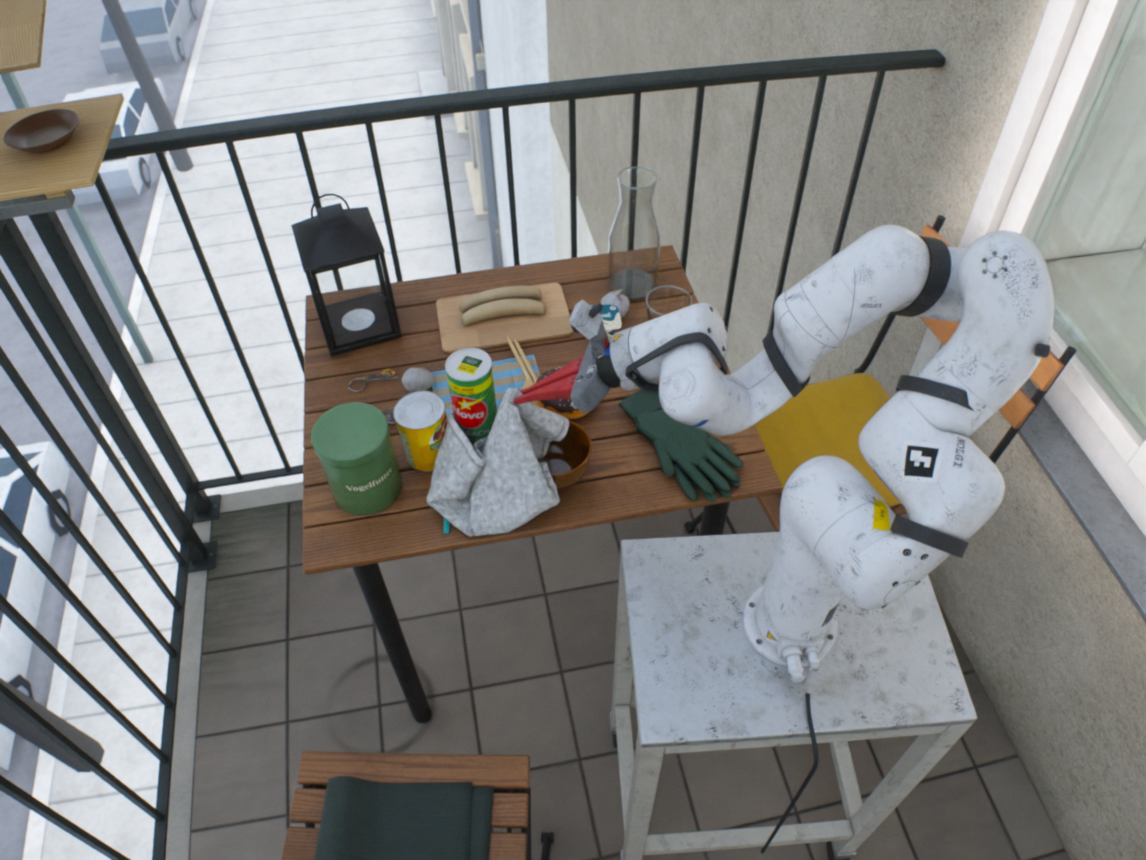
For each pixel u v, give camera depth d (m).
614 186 4.750
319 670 1.863
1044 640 1.585
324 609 1.964
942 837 1.617
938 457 0.821
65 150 1.182
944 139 1.649
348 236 1.353
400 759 1.282
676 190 3.563
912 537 0.817
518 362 1.456
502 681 1.847
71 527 1.404
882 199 1.928
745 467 1.315
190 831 1.630
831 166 2.149
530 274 1.626
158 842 1.522
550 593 1.991
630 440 1.352
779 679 1.084
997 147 1.493
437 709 1.805
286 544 2.082
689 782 1.700
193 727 1.774
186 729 1.771
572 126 1.562
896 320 1.959
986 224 1.566
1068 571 1.489
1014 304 0.780
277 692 1.828
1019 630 1.663
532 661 1.878
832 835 1.436
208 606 1.967
